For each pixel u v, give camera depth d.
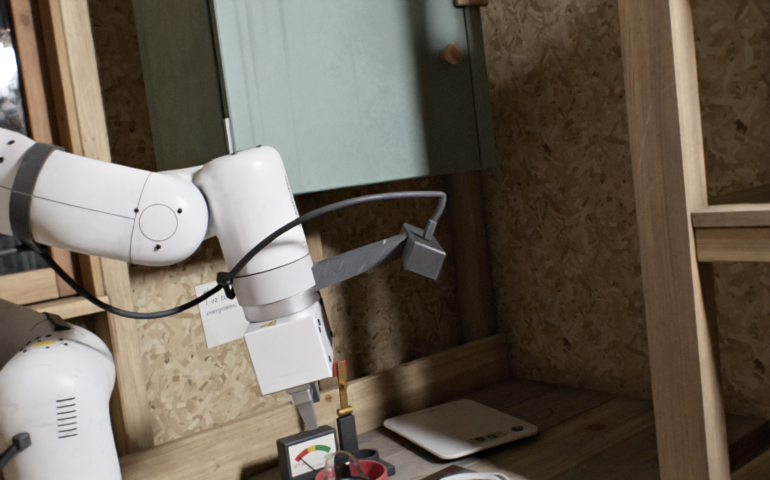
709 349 0.839
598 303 1.382
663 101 0.819
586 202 1.369
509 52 1.448
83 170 0.622
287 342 0.689
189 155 1.055
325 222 1.400
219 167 0.690
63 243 0.628
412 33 1.138
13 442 0.663
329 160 1.050
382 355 1.480
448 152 1.182
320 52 1.041
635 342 1.336
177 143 1.077
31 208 0.623
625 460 1.095
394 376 1.388
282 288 0.705
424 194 0.698
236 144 0.965
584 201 1.372
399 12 1.123
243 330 1.299
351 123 1.072
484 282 1.554
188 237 0.642
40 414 0.669
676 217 0.828
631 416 1.262
